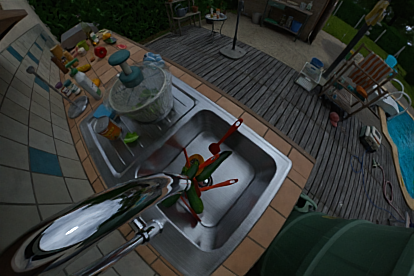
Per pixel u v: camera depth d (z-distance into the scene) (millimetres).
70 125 406
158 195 69
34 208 106
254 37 2459
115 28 1725
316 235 308
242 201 409
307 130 1447
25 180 117
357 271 113
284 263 304
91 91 408
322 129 1464
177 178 104
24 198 97
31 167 147
